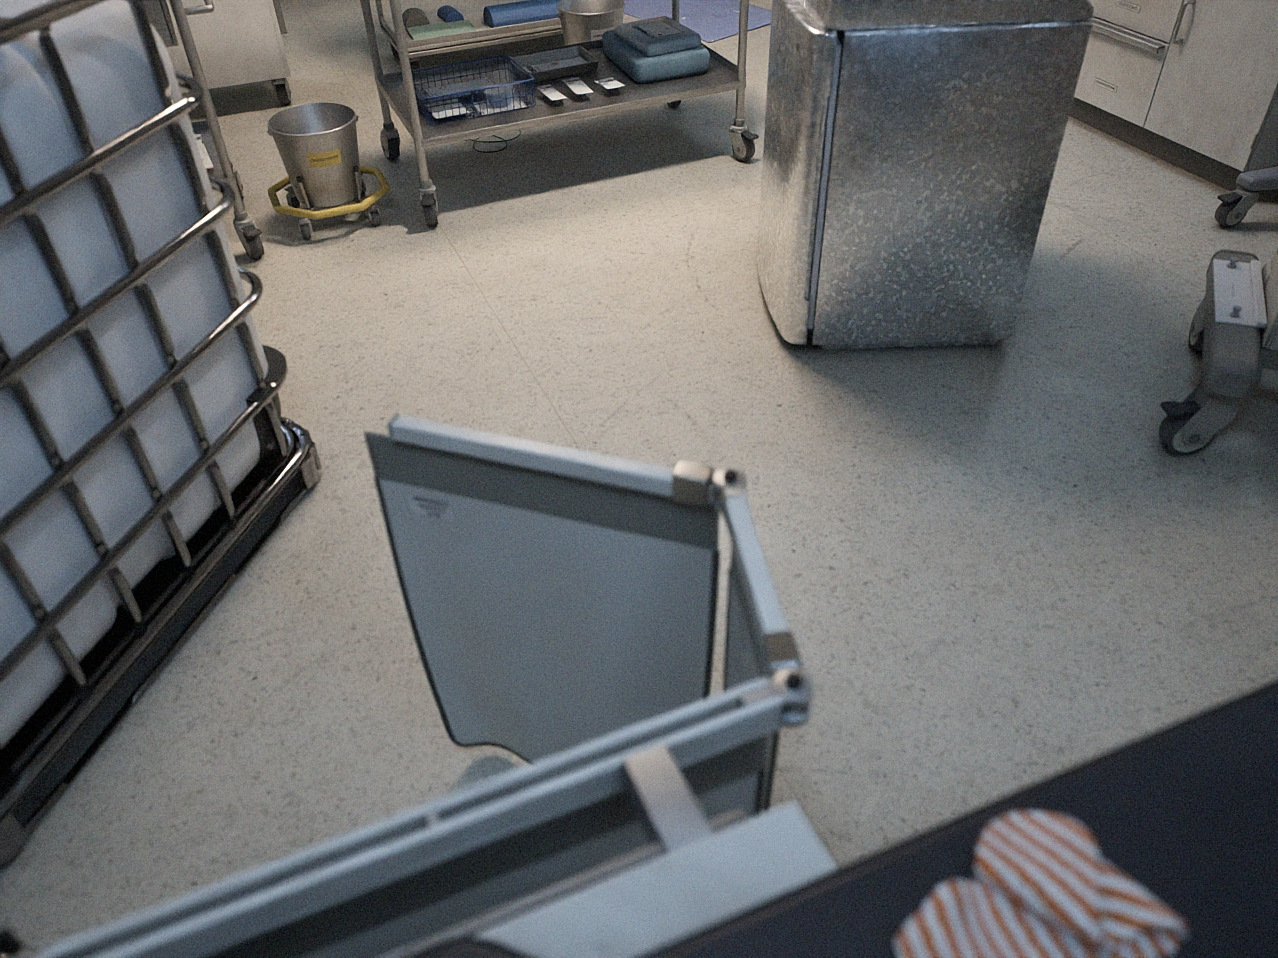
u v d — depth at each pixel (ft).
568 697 5.553
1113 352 9.414
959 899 2.432
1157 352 9.391
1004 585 7.220
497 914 2.775
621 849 3.529
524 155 13.322
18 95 5.226
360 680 6.736
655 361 9.536
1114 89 12.699
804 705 3.353
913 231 8.709
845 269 8.940
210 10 9.974
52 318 5.587
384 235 11.679
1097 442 8.417
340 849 2.949
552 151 13.397
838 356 9.507
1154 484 7.998
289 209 11.419
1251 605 7.018
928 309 9.204
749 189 12.334
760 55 16.035
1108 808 2.685
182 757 6.322
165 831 5.939
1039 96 7.978
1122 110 12.678
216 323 6.911
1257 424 8.535
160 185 6.215
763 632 3.555
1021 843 2.563
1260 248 10.802
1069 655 6.726
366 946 3.251
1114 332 9.670
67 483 5.808
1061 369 9.233
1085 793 2.722
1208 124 11.656
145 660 6.929
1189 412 7.958
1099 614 6.990
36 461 5.634
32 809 6.083
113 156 5.682
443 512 4.900
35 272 5.436
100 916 5.565
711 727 3.213
